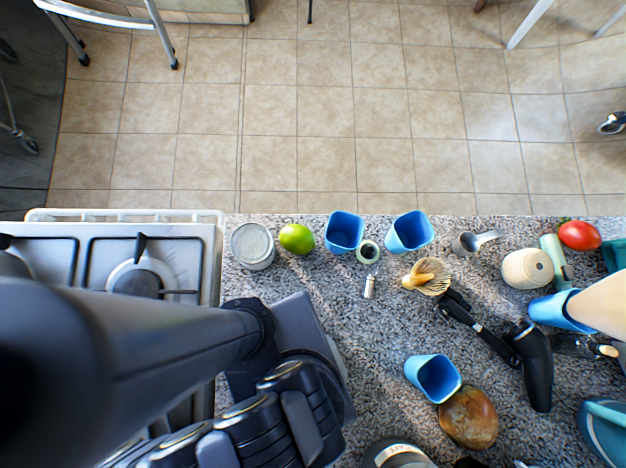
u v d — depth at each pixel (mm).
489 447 588
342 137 1703
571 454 596
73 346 72
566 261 680
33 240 649
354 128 1720
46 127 1617
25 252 643
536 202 1681
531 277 595
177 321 134
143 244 645
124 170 1589
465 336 632
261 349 421
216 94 1715
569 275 630
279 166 1642
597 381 627
